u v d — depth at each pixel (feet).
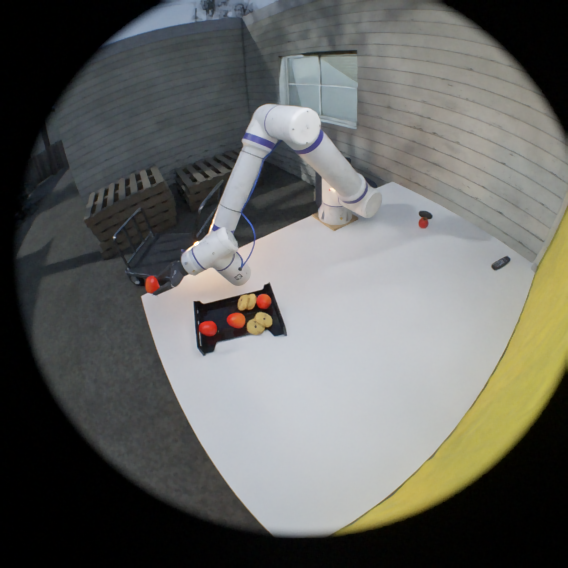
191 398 2.429
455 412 2.096
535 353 1.391
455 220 4.926
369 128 8.151
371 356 2.831
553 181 3.707
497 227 5.769
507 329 2.794
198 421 2.213
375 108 7.480
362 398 2.432
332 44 7.147
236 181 3.036
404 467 1.722
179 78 10.474
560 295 1.515
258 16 8.917
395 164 8.031
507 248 4.154
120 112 9.481
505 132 4.361
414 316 3.216
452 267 3.867
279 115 2.494
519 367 1.573
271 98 11.871
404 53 5.402
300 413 2.342
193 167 12.315
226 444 2.032
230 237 2.811
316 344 3.011
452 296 3.406
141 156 11.725
